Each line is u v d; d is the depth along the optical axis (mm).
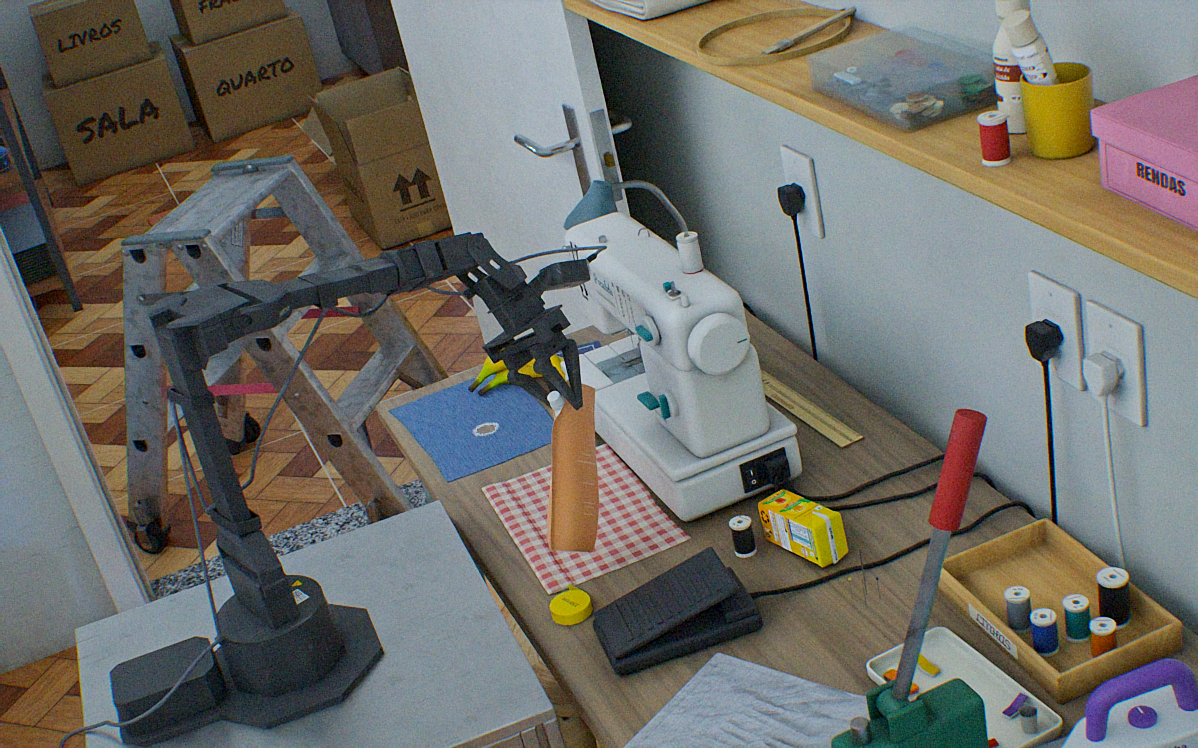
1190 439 1552
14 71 6487
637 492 2025
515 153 2737
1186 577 1647
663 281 1888
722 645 1716
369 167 4880
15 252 5023
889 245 2013
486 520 2041
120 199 6072
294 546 3539
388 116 4835
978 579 1715
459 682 1689
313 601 1734
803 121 2114
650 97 2622
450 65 2886
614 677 1706
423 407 2353
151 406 3452
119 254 5512
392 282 1708
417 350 3657
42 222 4955
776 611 1750
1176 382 1541
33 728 3120
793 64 1760
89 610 3339
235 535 1677
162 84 6291
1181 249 1185
